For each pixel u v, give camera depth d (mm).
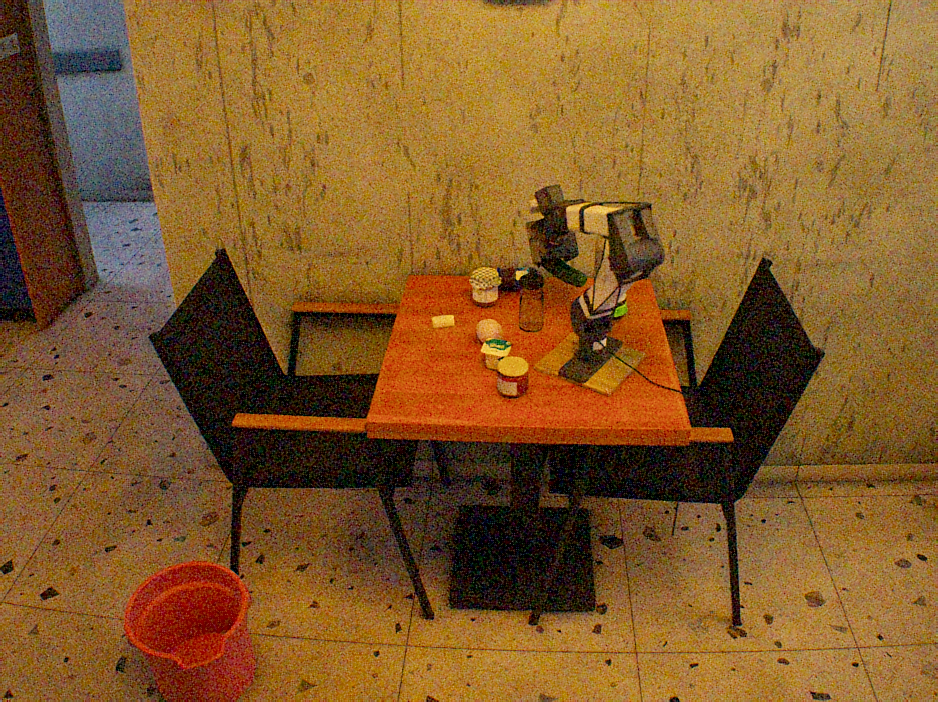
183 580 1937
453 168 2136
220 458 1938
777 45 1937
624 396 1742
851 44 1921
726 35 1935
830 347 2321
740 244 2188
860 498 2467
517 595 2143
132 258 4128
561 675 1928
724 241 2187
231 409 2044
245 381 2158
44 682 1852
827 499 2471
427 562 2280
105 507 2454
